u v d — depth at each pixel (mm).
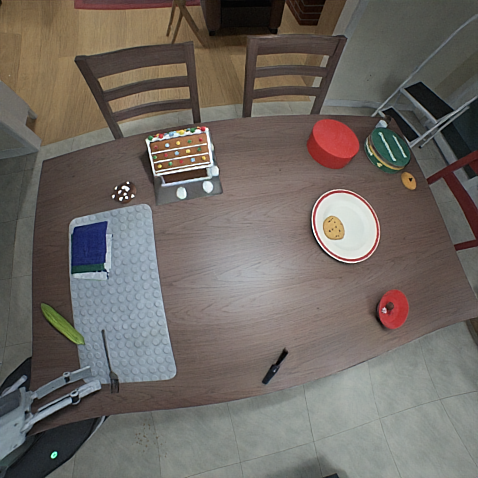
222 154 750
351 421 1143
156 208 686
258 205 704
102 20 2145
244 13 1910
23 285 1272
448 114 1334
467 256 1506
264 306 622
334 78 1534
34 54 1921
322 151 703
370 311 628
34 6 2123
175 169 630
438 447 1129
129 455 1039
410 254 687
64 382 469
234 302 622
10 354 1148
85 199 683
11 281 1273
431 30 1253
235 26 2027
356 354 589
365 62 1388
